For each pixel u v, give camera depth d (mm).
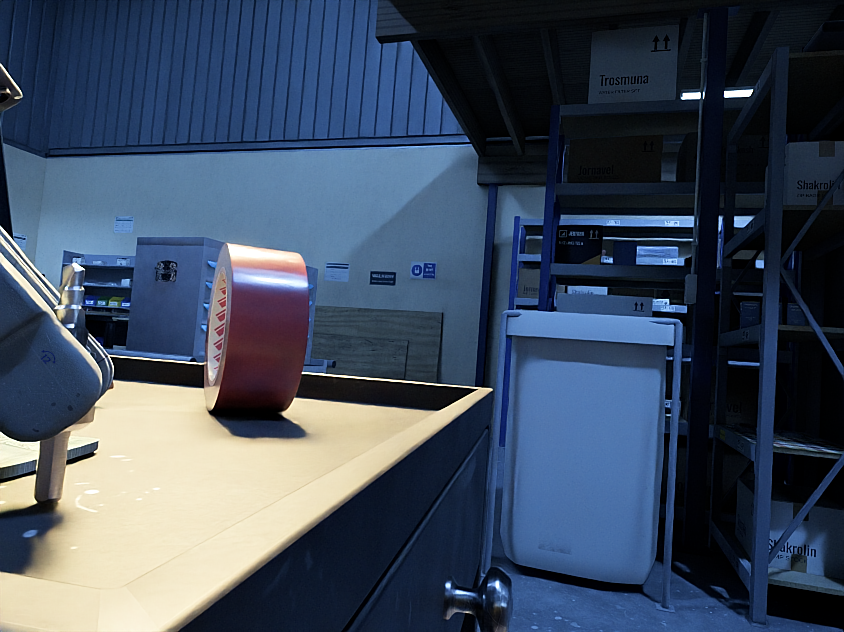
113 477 217
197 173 7237
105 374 195
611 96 3305
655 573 2371
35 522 162
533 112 5470
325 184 6715
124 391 505
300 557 98
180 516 177
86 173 7748
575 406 2190
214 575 77
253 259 396
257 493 210
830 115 2494
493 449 2236
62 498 186
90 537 154
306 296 394
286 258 412
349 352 6384
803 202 2090
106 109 7754
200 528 168
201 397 505
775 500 2133
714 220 2768
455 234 6222
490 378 5994
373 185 6541
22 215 7686
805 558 2088
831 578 2051
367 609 147
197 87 7345
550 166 3332
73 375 165
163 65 7526
